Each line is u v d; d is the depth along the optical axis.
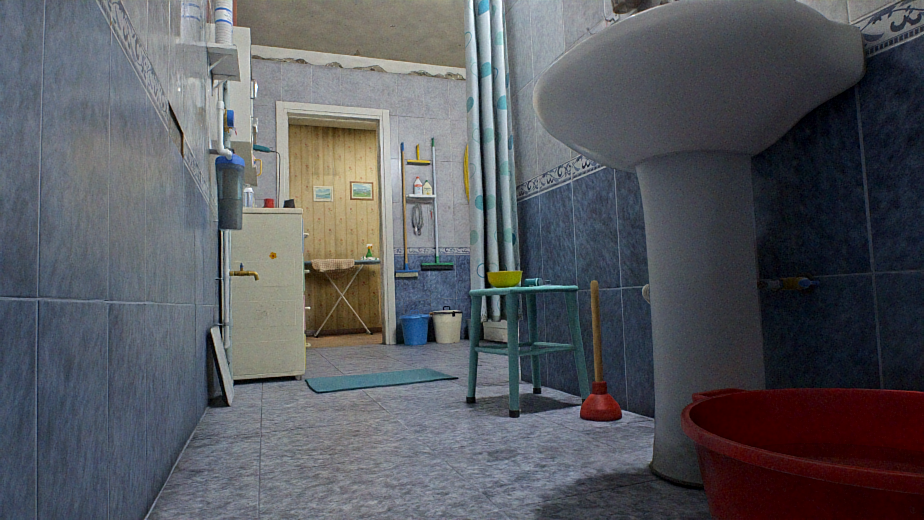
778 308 1.170
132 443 0.873
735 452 0.644
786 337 1.152
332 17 4.158
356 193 6.791
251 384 2.572
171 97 1.297
